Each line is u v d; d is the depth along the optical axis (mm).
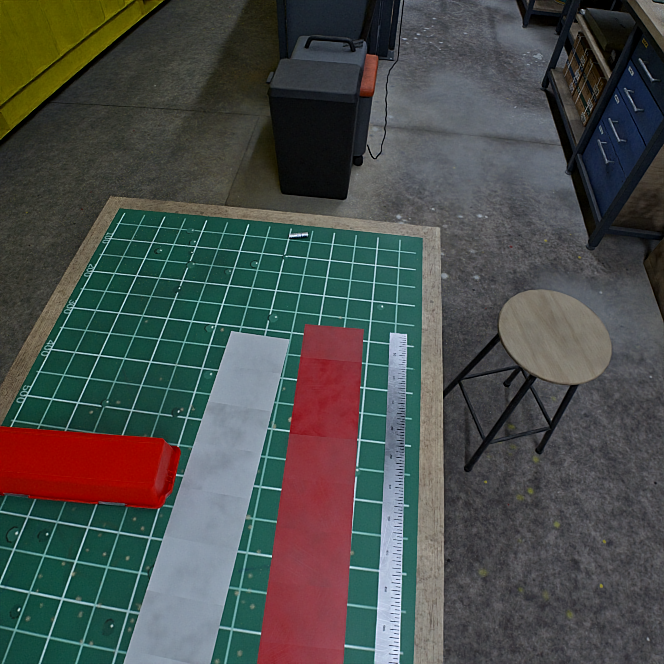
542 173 2674
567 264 2266
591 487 1646
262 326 914
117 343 884
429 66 3370
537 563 1501
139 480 675
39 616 624
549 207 2504
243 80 3191
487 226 2403
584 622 1402
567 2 3568
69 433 712
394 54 3463
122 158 2666
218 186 2534
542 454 1715
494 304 2112
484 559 1507
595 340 1256
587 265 2266
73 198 2463
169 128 2844
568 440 1748
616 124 2184
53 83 2915
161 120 2894
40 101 2824
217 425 795
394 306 949
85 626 621
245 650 612
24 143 2747
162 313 926
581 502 1616
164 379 843
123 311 927
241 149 2730
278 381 845
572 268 2252
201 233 1056
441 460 770
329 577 666
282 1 2430
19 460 685
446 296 2131
